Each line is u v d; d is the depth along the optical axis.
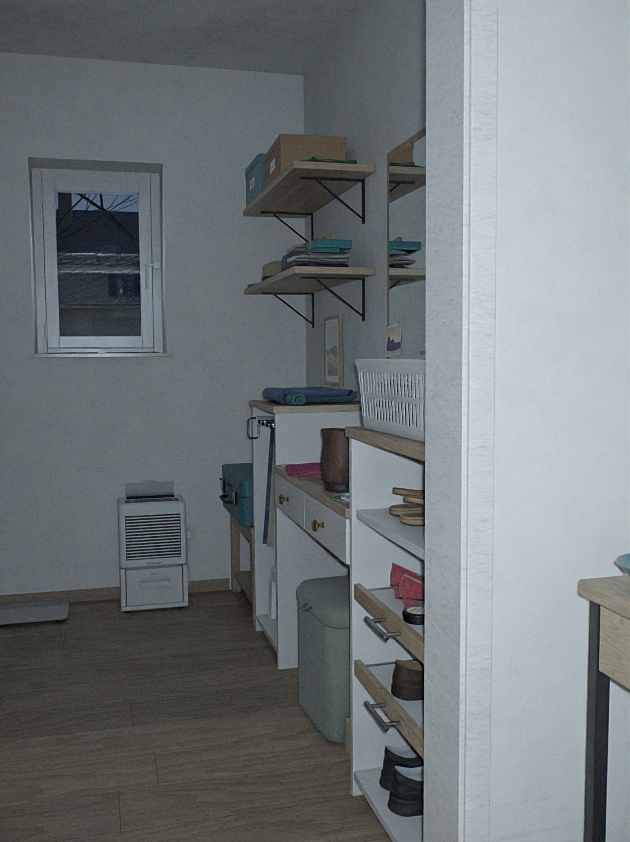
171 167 3.812
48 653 3.179
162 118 3.784
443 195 1.331
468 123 1.253
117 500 3.788
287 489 2.735
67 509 3.812
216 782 2.205
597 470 1.357
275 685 2.855
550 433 1.330
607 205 1.324
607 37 1.301
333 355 3.522
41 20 3.255
